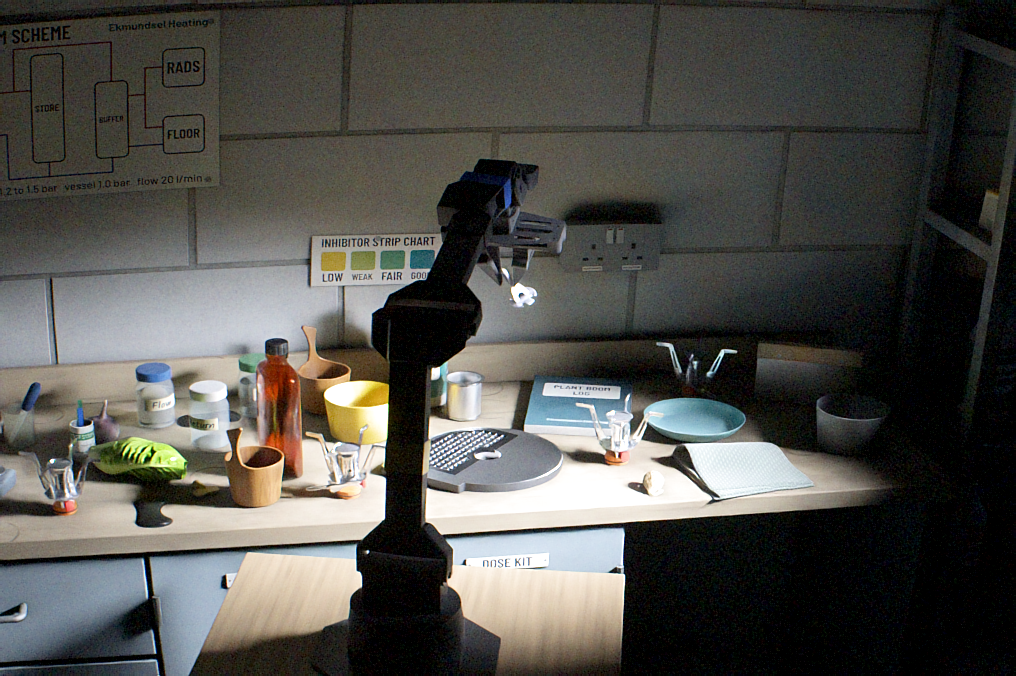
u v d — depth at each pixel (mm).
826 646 2774
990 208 2491
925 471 2349
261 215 2296
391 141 2310
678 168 2482
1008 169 2340
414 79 2274
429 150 2336
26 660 1979
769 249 2604
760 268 2612
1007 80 2587
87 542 1924
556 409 2411
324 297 2393
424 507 1718
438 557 1719
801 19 2423
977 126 2611
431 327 1635
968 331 2800
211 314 2343
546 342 2534
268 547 2027
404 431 1676
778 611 2936
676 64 2396
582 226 2434
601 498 2172
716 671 2781
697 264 2573
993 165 2656
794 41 2438
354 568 1978
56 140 2124
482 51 2287
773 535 2850
